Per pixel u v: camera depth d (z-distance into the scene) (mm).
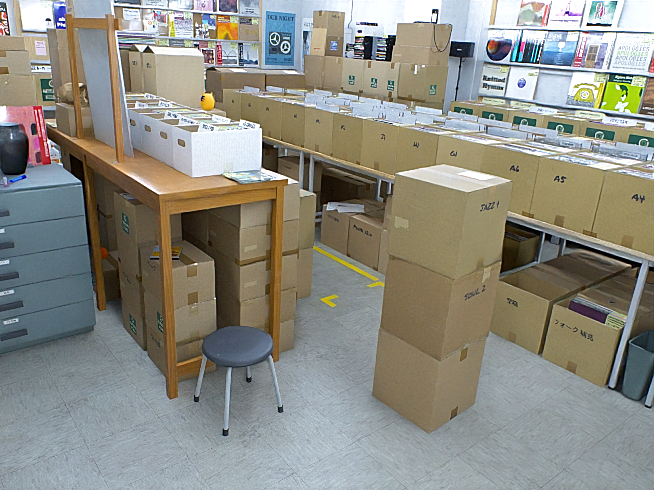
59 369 2673
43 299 2774
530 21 5255
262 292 2716
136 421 2350
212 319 2632
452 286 2130
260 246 2624
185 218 2992
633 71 4606
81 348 2859
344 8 7335
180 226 2774
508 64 5581
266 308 2765
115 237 3710
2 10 5836
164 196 2173
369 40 5884
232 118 5285
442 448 2301
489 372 2865
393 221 2282
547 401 2654
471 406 2583
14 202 2554
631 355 2660
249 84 5510
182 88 3767
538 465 2238
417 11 5803
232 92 5200
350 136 3976
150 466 2112
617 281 3256
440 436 2371
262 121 4873
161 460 2145
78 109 3055
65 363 2724
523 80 5431
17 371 2639
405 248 2265
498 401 2632
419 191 2154
